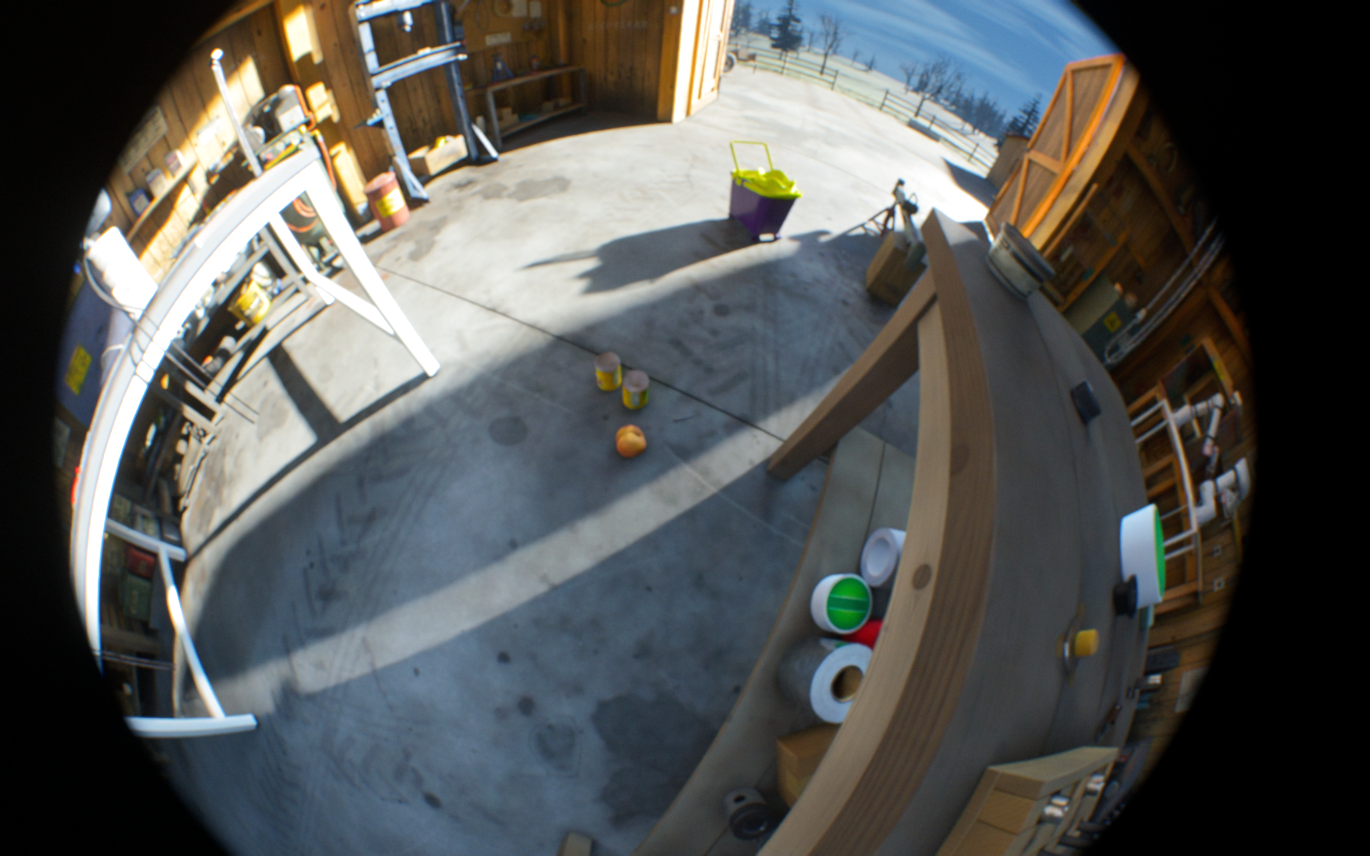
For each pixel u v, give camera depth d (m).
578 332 1.170
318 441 0.919
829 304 1.336
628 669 0.729
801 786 0.321
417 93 1.327
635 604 0.806
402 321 0.821
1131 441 0.174
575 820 0.502
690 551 0.873
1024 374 0.175
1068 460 0.142
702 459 0.989
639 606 0.804
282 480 0.831
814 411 0.738
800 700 0.403
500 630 0.745
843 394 0.579
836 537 0.614
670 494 0.939
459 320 1.183
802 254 1.494
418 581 0.772
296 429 0.930
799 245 1.532
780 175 1.272
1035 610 0.096
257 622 0.563
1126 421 0.193
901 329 0.407
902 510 0.643
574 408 1.038
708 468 0.978
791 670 0.454
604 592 0.814
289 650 0.565
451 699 0.636
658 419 1.037
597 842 0.466
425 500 0.877
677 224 1.522
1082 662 0.069
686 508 0.924
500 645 0.727
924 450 0.274
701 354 1.155
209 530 0.641
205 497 0.699
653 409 1.051
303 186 0.331
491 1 1.022
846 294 1.385
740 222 1.579
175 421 0.529
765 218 1.350
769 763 0.413
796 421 1.063
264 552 0.695
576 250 1.387
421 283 1.295
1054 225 1.164
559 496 0.917
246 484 0.789
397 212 1.469
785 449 0.863
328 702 0.526
